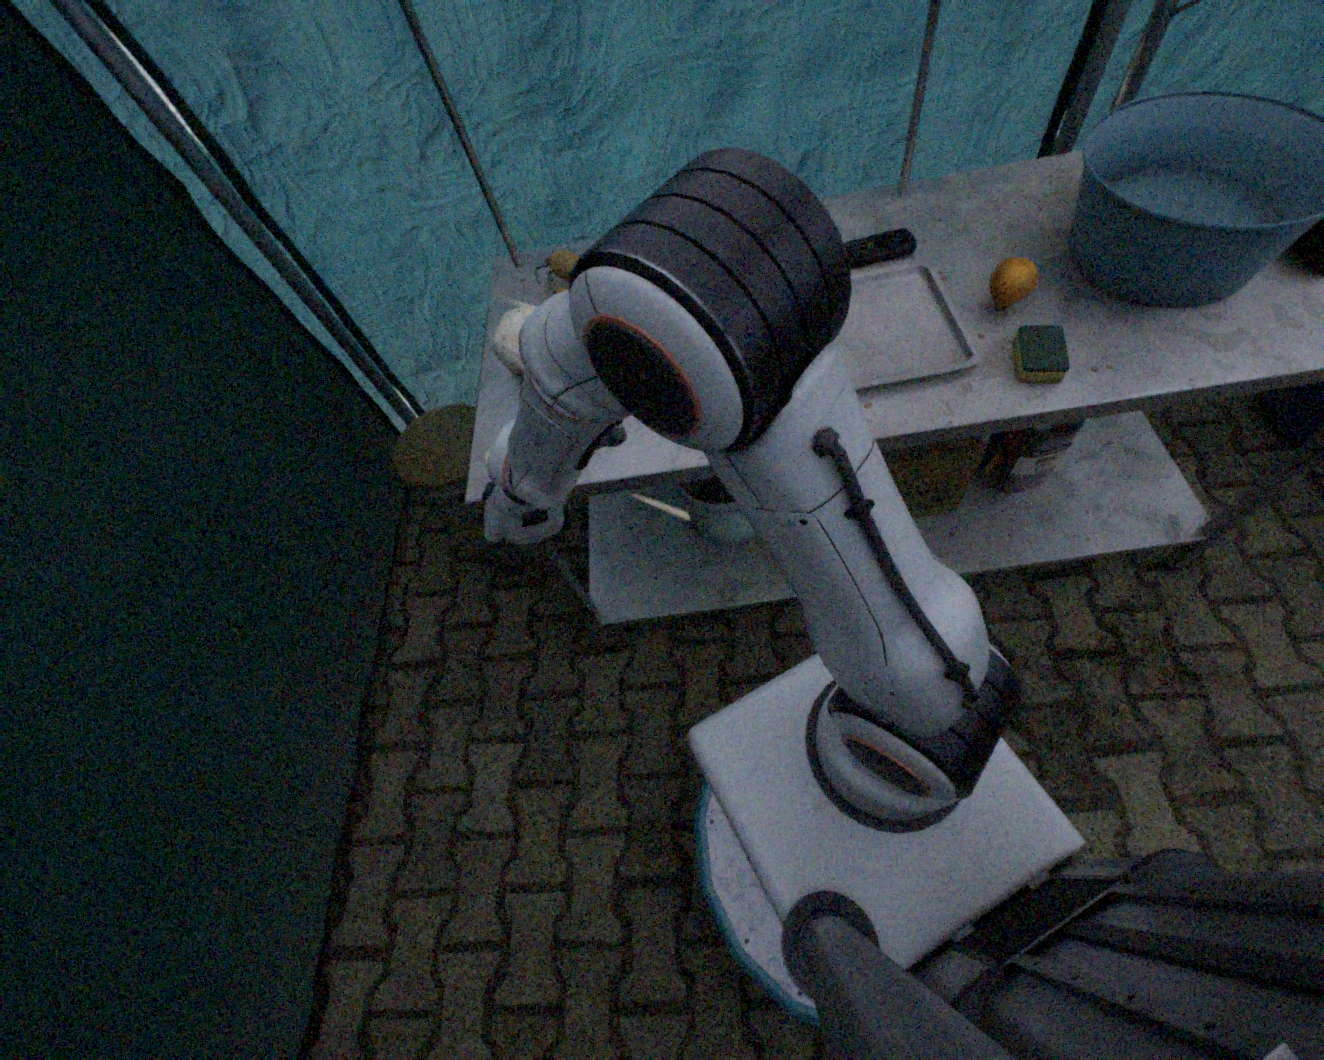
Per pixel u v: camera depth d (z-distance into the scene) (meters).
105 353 1.055
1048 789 1.338
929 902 0.550
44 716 0.879
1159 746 1.354
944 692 0.355
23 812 0.844
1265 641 1.434
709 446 0.263
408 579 1.840
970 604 0.352
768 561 1.509
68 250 1.021
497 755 1.534
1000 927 0.496
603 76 1.244
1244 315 0.922
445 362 1.838
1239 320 0.919
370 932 1.369
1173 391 0.873
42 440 0.930
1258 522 1.583
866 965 0.256
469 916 1.359
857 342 0.995
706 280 0.207
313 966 1.304
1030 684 1.453
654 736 1.507
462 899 1.379
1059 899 0.472
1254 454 1.683
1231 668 1.414
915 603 0.319
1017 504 1.499
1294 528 1.563
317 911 1.341
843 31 1.218
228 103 1.213
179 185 1.265
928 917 0.545
